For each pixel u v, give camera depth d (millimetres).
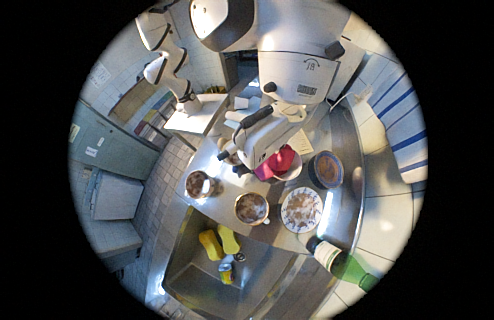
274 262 257
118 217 592
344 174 262
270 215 243
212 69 1388
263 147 118
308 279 137
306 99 72
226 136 352
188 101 453
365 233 101
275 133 113
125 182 784
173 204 264
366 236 94
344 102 325
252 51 2766
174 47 187
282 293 125
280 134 134
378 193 114
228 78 1623
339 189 247
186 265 300
